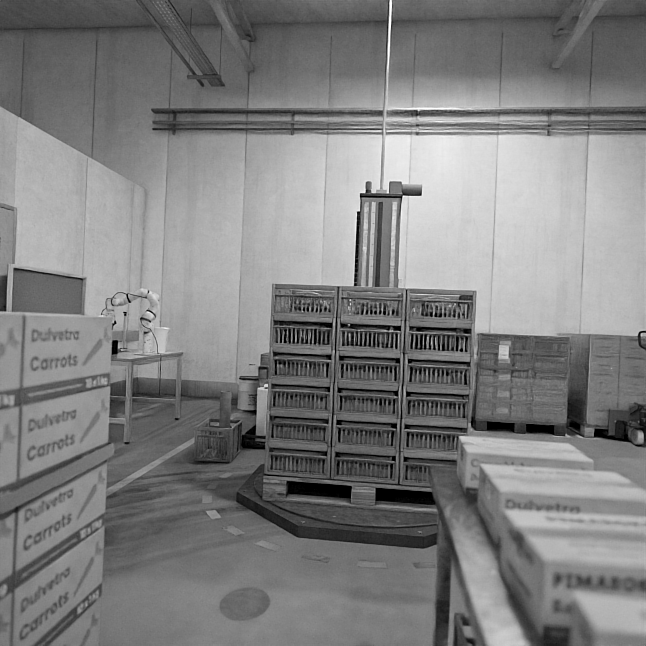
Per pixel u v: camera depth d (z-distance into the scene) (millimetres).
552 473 1162
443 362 3108
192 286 7751
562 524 856
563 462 1299
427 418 3084
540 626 726
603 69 7111
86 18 7710
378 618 2104
